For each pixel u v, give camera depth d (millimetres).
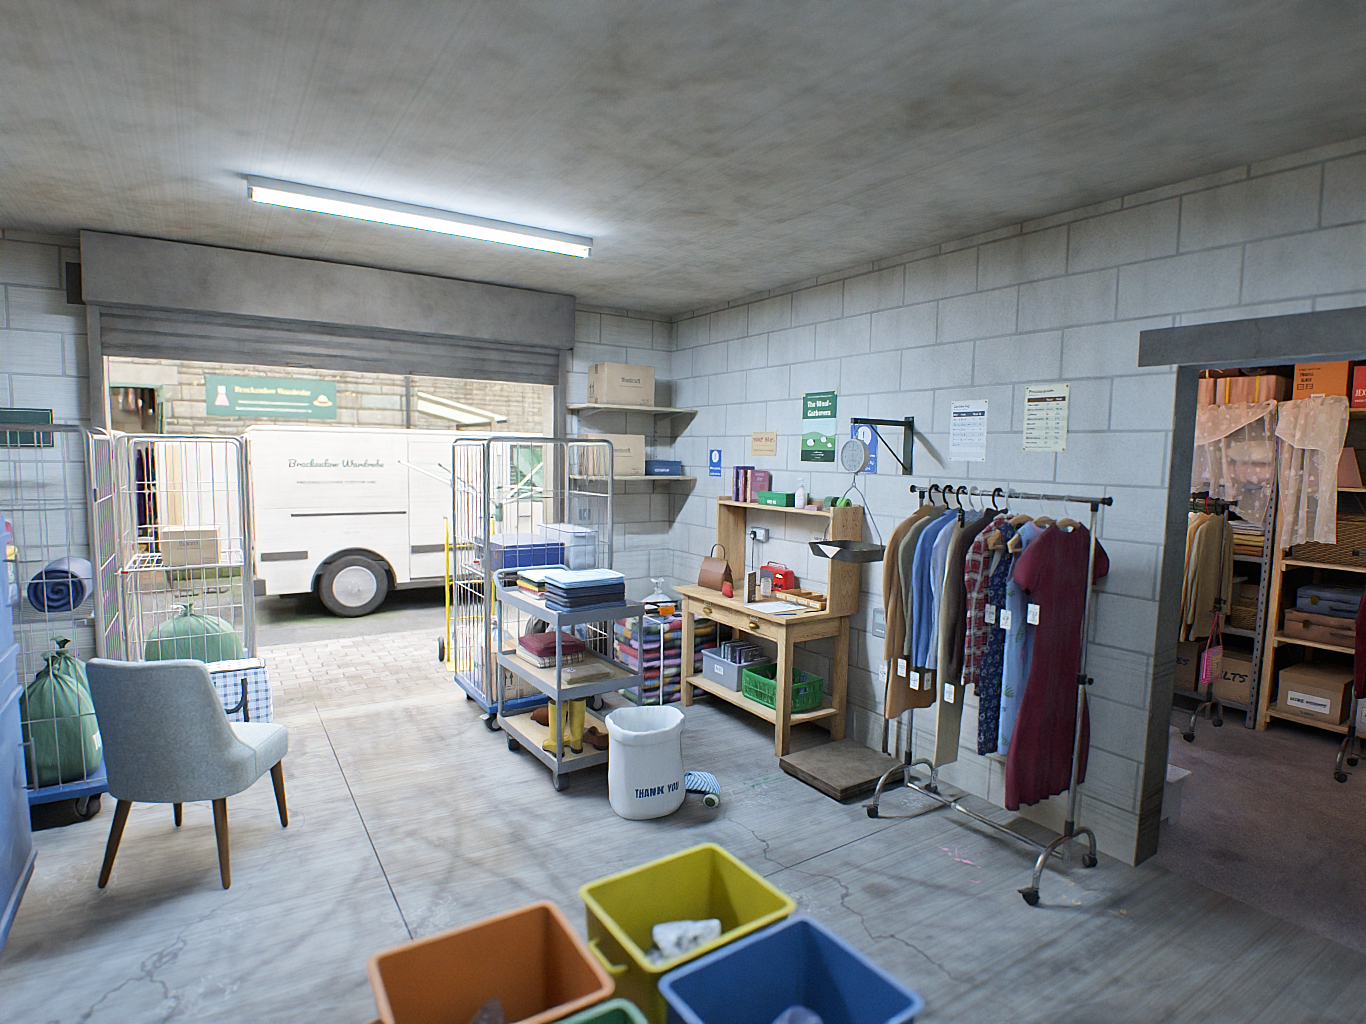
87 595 3234
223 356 4039
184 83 2101
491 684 4240
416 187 2976
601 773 3783
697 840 3138
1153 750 2940
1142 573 2898
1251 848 3094
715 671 4687
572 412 5351
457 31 1844
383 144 2549
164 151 2598
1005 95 2115
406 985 1537
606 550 5609
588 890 1774
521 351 5011
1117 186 2788
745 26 1806
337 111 2294
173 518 7370
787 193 2984
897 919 2609
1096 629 3060
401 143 2541
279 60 1980
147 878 2722
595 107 2259
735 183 2885
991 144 2456
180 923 2469
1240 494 5279
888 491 3988
